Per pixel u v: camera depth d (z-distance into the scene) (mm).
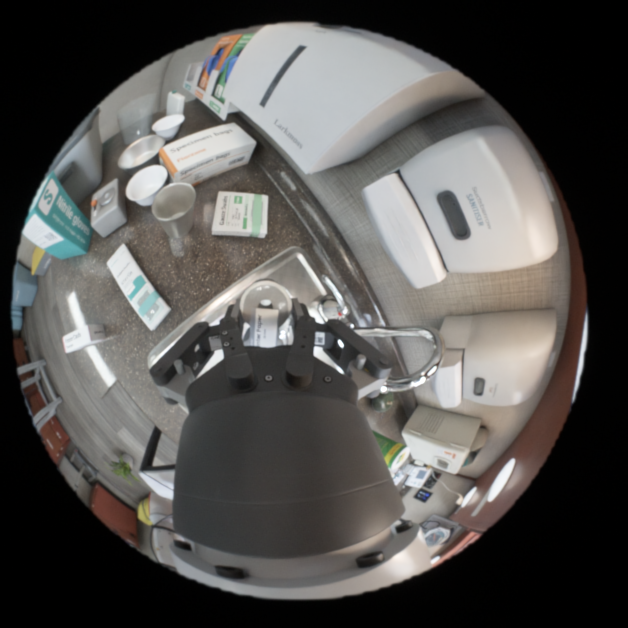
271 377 84
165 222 202
